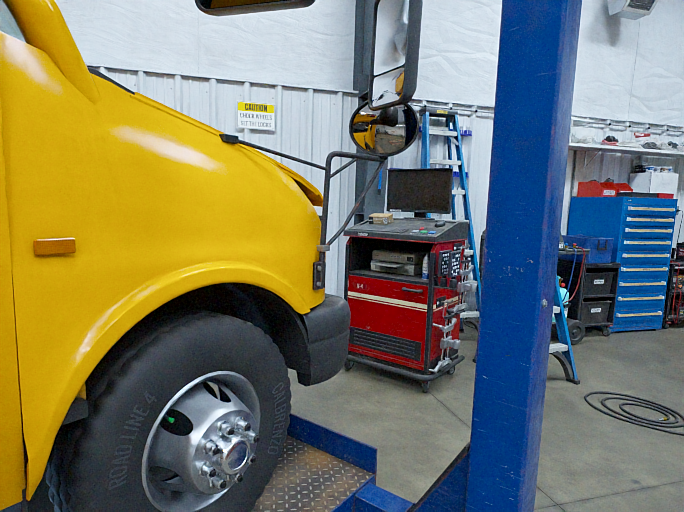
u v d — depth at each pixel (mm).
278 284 1487
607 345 4452
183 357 1261
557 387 3358
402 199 3597
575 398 3171
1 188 879
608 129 5401
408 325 3184
